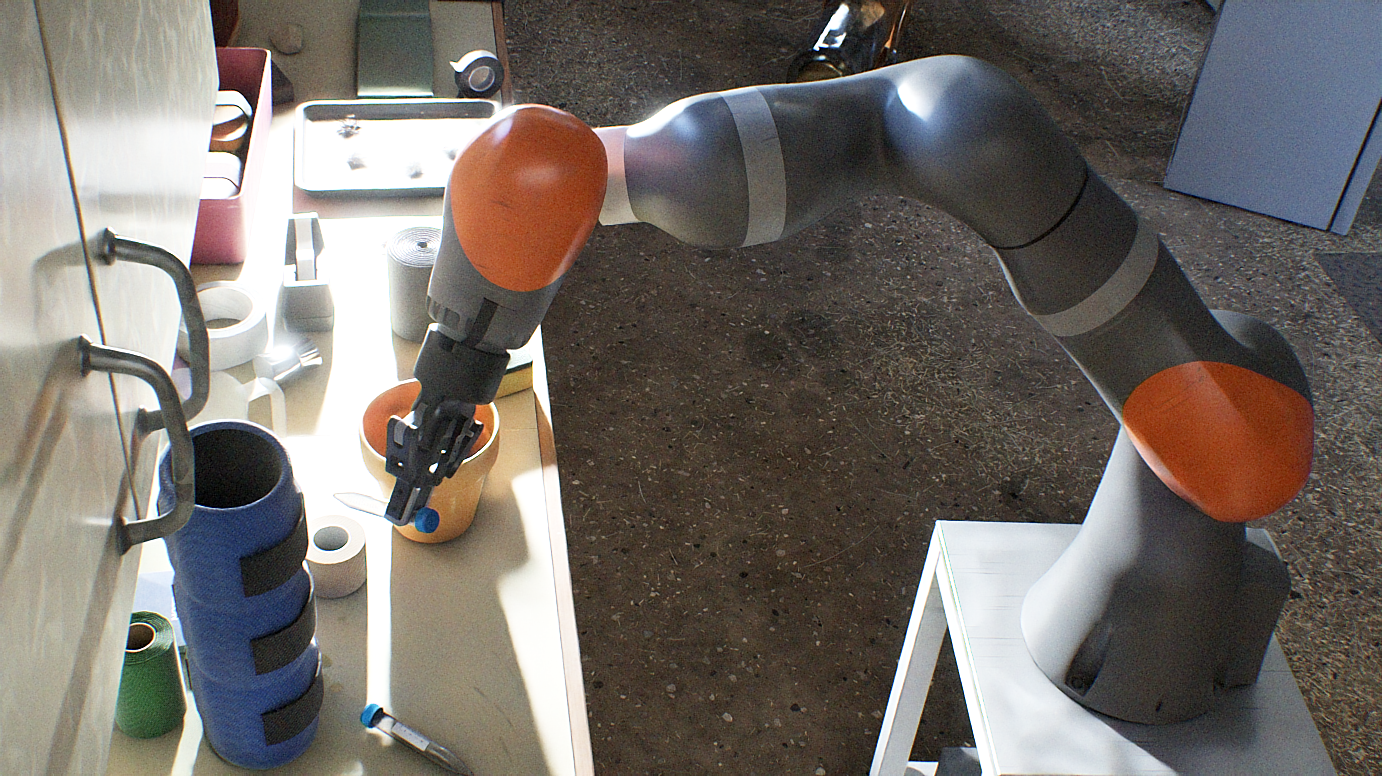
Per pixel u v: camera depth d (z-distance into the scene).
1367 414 3.270
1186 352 1.428
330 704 1.434
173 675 1.363
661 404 3.111
